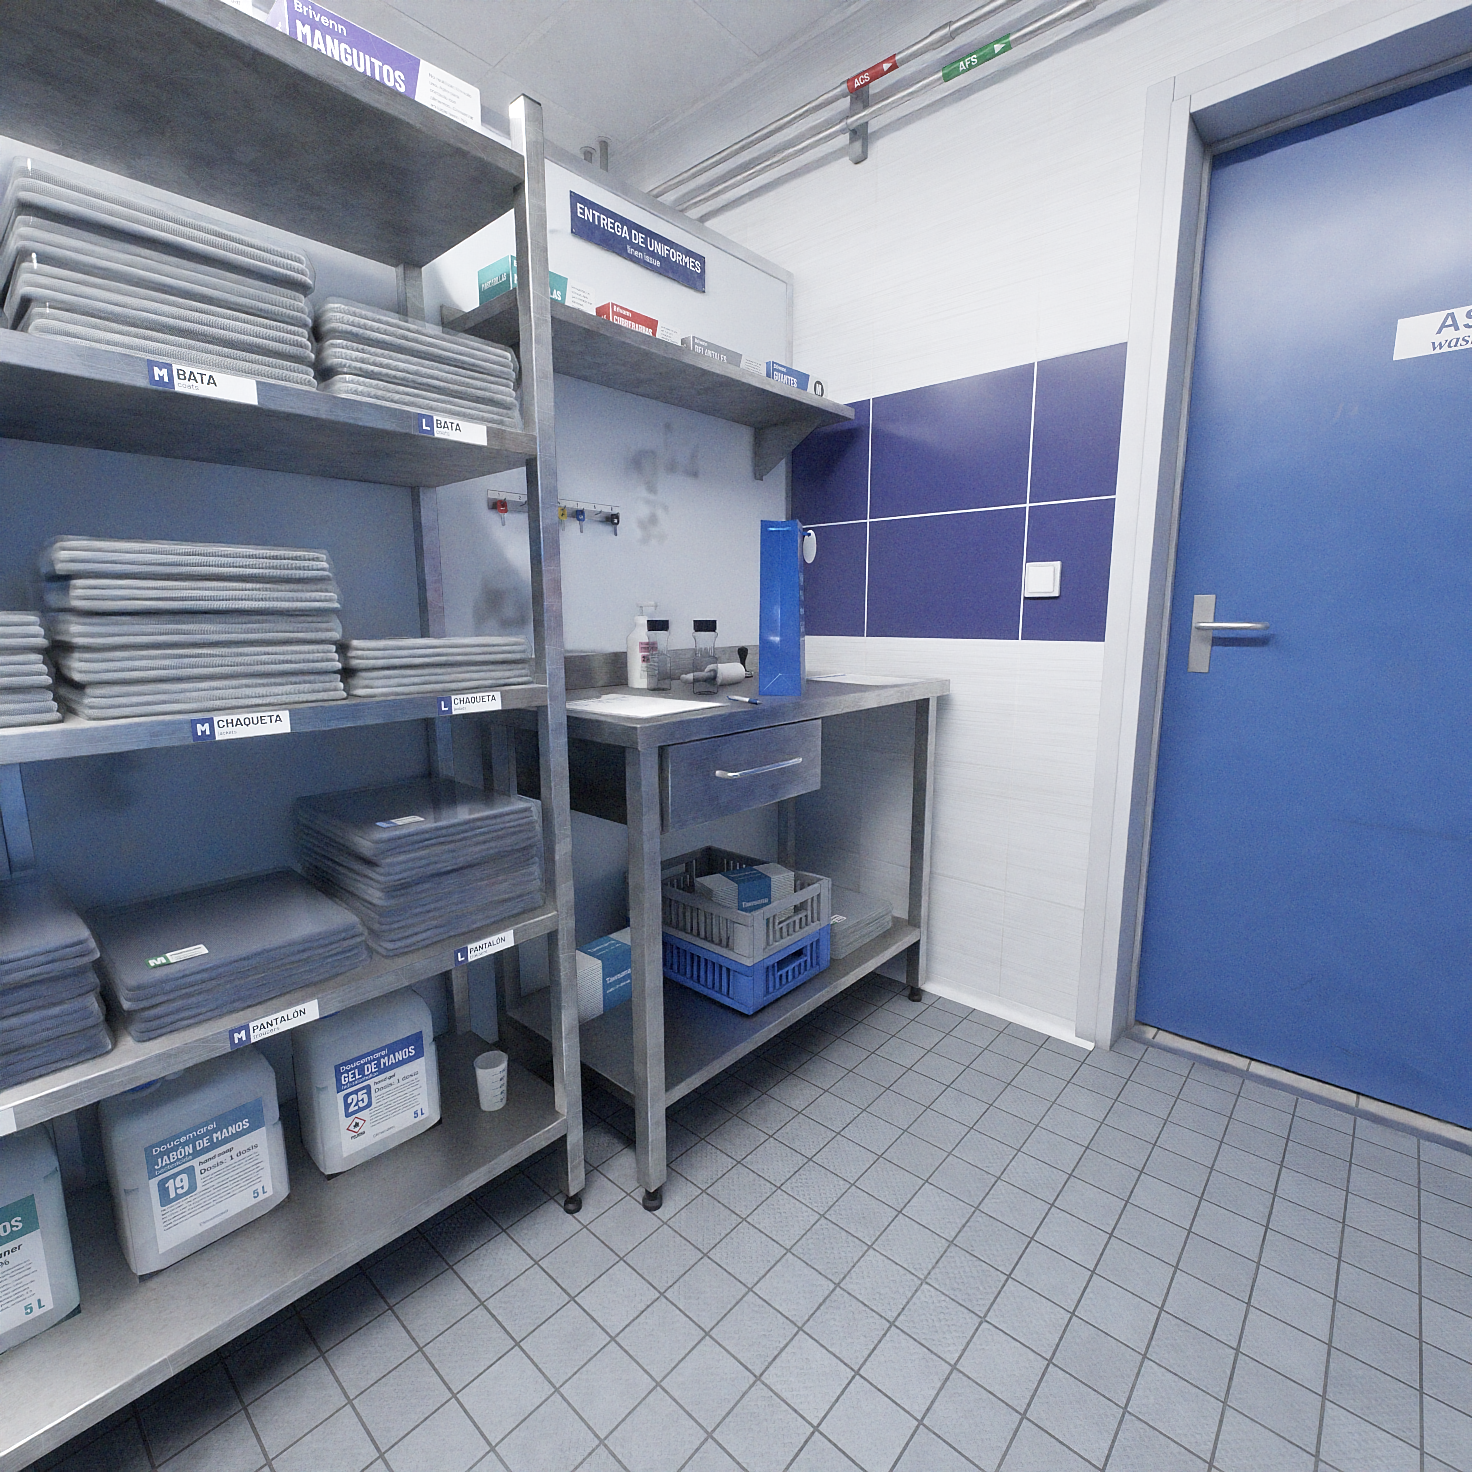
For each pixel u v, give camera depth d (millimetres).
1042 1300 1182
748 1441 983
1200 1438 984
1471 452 1431
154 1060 854
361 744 1419
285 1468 954
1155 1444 977
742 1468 952
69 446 1072
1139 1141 1536
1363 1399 1032
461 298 1471
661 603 1947
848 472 2149
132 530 1134
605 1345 1112
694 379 1681
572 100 2334
